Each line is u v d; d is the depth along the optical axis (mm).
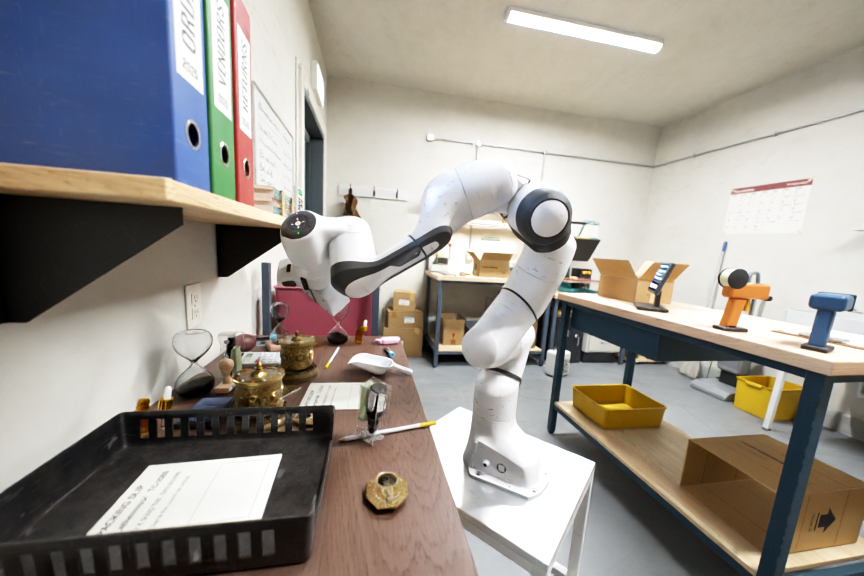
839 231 2331
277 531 352
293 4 1764
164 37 335
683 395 2766
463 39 2441
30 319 409
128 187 324
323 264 684
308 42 2189
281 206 814
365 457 558
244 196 547
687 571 1182
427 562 378
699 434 2144
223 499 443
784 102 2666
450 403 2363
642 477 1361
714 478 1331
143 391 665
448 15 2201
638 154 3814
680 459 1494
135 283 633
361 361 953
